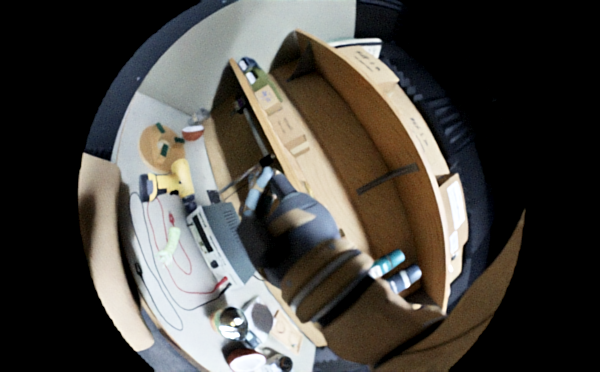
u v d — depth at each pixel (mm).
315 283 60
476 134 285
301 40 315
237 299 367
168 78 211
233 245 382
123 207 134
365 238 475
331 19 223
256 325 313
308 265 66
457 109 314
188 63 218
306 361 376
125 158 147
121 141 122
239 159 541
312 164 495
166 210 278
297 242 78
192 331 159
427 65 323
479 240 318
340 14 184
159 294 148
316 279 61
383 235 463
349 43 250
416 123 259
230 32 187
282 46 362
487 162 277
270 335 366
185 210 352
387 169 450
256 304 378
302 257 73
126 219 137
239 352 181
